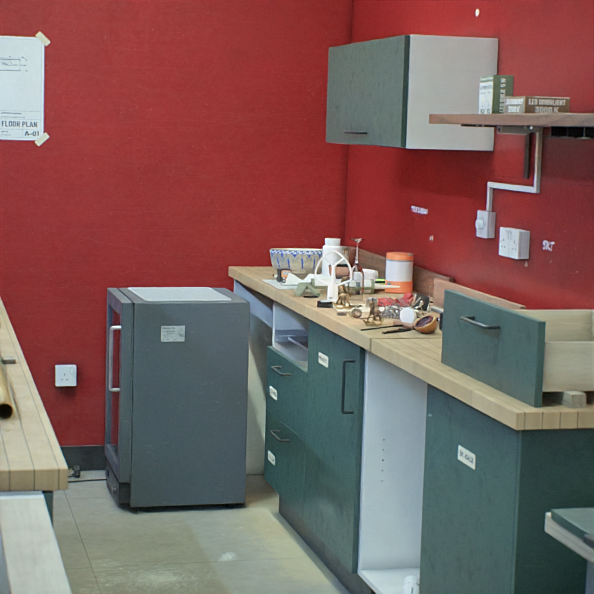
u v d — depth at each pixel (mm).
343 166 6277
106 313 6098
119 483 5519
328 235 6298
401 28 5560
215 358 5508
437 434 3649
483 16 4739
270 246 6240
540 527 3170
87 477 6041
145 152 6056
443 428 3607
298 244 6270
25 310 6012
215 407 5531
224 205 6167
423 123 4582
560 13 4162
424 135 4588
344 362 4341
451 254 5029
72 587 4618
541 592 3190
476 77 4607
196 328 5475
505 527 3219
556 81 4189
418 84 4562
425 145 4593
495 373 3367
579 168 4041
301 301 4931
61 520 5383
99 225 6046
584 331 3776
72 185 5998
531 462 3145
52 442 2676
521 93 4436
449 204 5048
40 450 2609
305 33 6164
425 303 4753
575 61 4066
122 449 5461
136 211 6077
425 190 5292
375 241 5883
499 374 3344
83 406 6122
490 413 3240
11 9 5851
